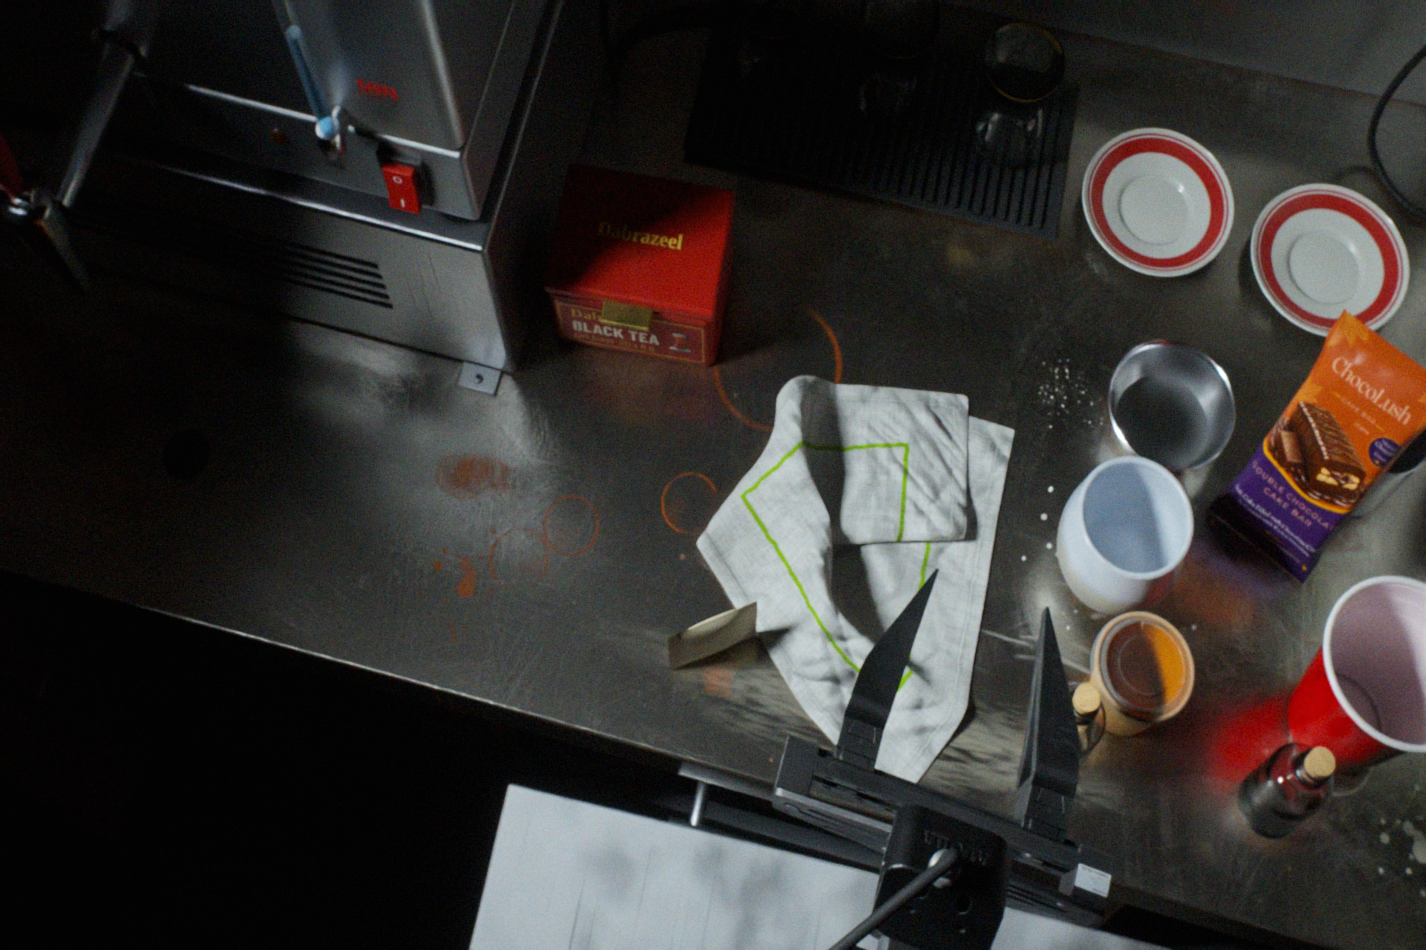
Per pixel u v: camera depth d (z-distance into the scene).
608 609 1.035
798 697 1.010
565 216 1.063
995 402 1.094
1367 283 1.121
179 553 1.049
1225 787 0.992
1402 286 1.112
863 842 0.689
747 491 1.044
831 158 1.162
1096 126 1.181
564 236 1.057
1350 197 1.140
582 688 1.014
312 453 1.077
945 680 1.013
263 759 1.494
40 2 0.883
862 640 0.992
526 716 1.009
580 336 1.096
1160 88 1.195
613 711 1.009
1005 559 1.049
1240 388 1.099
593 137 1.176
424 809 1.498
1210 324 1.118
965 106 1.182
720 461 1.076
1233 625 1.033
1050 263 1.136
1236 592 1.042
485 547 1.051
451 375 1.100
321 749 1.384
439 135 0.886
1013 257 1.138
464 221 0.972
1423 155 1.172
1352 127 1.181
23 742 1.531
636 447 1.080
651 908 0.952
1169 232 1.141
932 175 1.155
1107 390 1.098
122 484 1.067
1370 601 0.937
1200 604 1.038
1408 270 1.115
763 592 1.027
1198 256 1.122
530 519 1.059
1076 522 0.977
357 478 1.070
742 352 1.108
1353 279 1.127
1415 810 0.988
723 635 0.985
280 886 1.856
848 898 0.955
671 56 1.205
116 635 1.214
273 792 1.635
